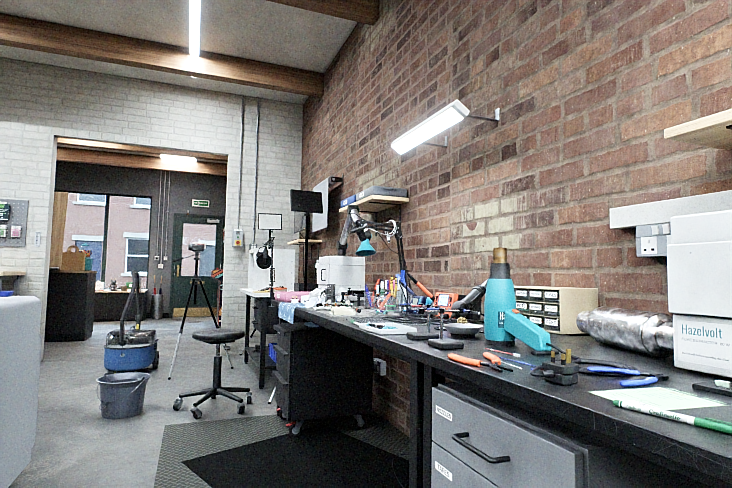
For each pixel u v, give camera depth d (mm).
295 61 4434
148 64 4071
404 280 2230
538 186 1684
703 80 1146
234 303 5137
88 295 6011
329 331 2609
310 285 3875
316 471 2099
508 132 1859
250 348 4511
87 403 3122
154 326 7629
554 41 1639
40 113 4553
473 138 2092
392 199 2652
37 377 2056
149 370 4204
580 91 1517
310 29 3851
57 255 5799
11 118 4461
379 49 3247
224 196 9674
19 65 4510
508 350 1049
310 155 5093
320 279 2992
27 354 1855
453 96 2273
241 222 5215
